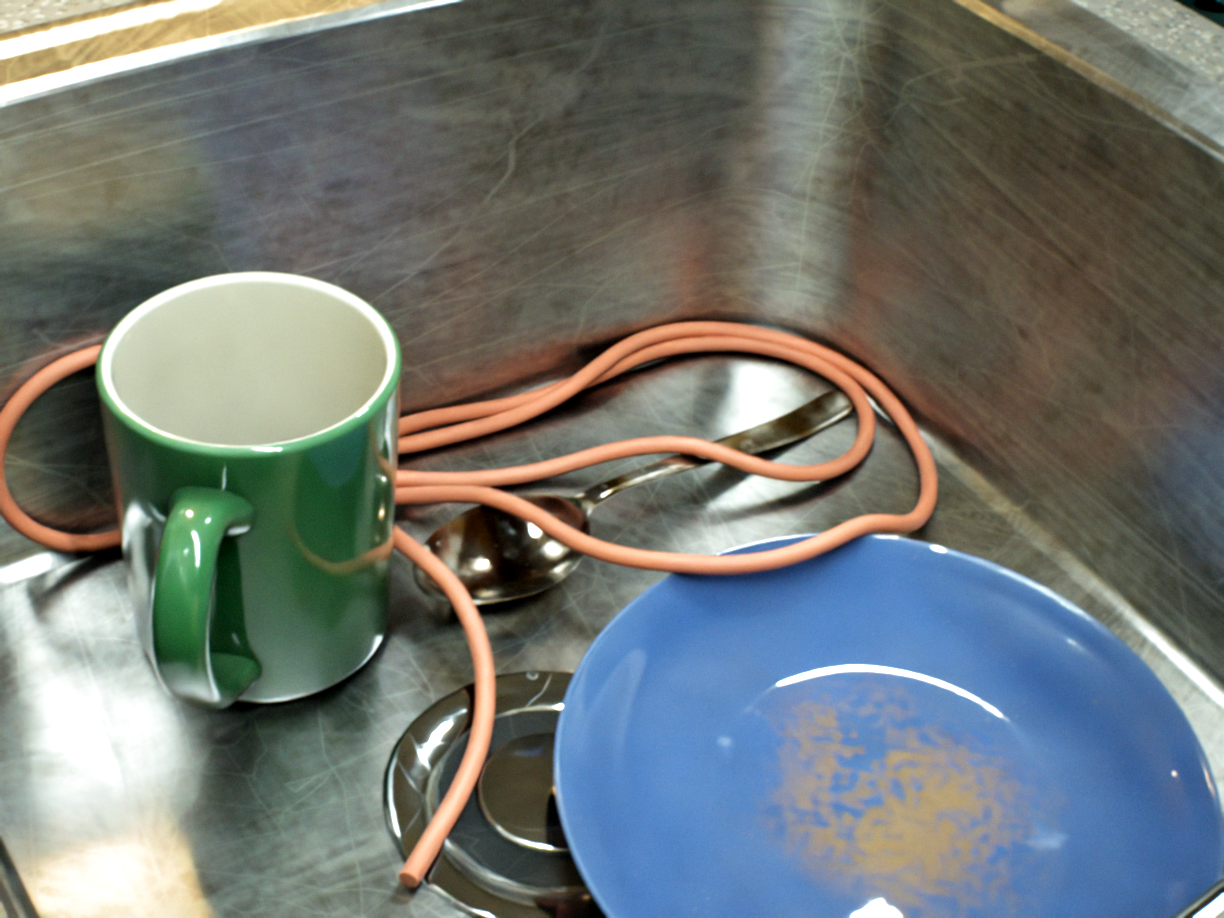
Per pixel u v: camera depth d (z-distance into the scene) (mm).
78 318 459
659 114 530
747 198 565
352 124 472
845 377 568
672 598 463
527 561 496
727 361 583
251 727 446
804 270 577
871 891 397
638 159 536
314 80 457
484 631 458
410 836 416
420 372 536
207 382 464
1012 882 398
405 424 534
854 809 418
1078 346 480
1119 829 406
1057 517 505
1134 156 442
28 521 479
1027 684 449
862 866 402
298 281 446
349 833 418
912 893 396
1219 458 440
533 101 501
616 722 433
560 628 478
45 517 489
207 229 466
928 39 503
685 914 387
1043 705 443
